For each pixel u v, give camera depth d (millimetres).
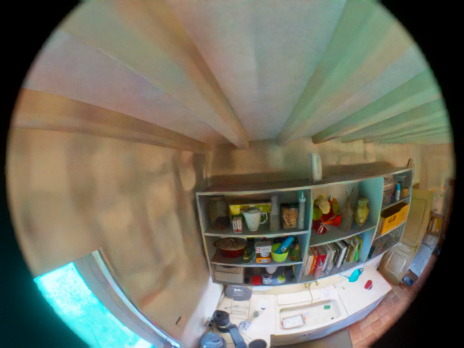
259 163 1105
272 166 1081
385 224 498
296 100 375
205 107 277
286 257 805
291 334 419
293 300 879
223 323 582
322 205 753
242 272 863
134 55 83
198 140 922
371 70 74
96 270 258
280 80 269
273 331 508
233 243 947
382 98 182
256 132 831
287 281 761
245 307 934
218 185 1140
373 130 464
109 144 323
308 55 160
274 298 1005
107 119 254
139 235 412
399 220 419
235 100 384
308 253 804
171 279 507
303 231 704
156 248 487
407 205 380
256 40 144
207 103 260
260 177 1108
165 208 618
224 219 1108
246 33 129
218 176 1192
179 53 115
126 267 290
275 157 1072
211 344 352
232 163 1159
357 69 92
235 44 155
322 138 789
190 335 365
